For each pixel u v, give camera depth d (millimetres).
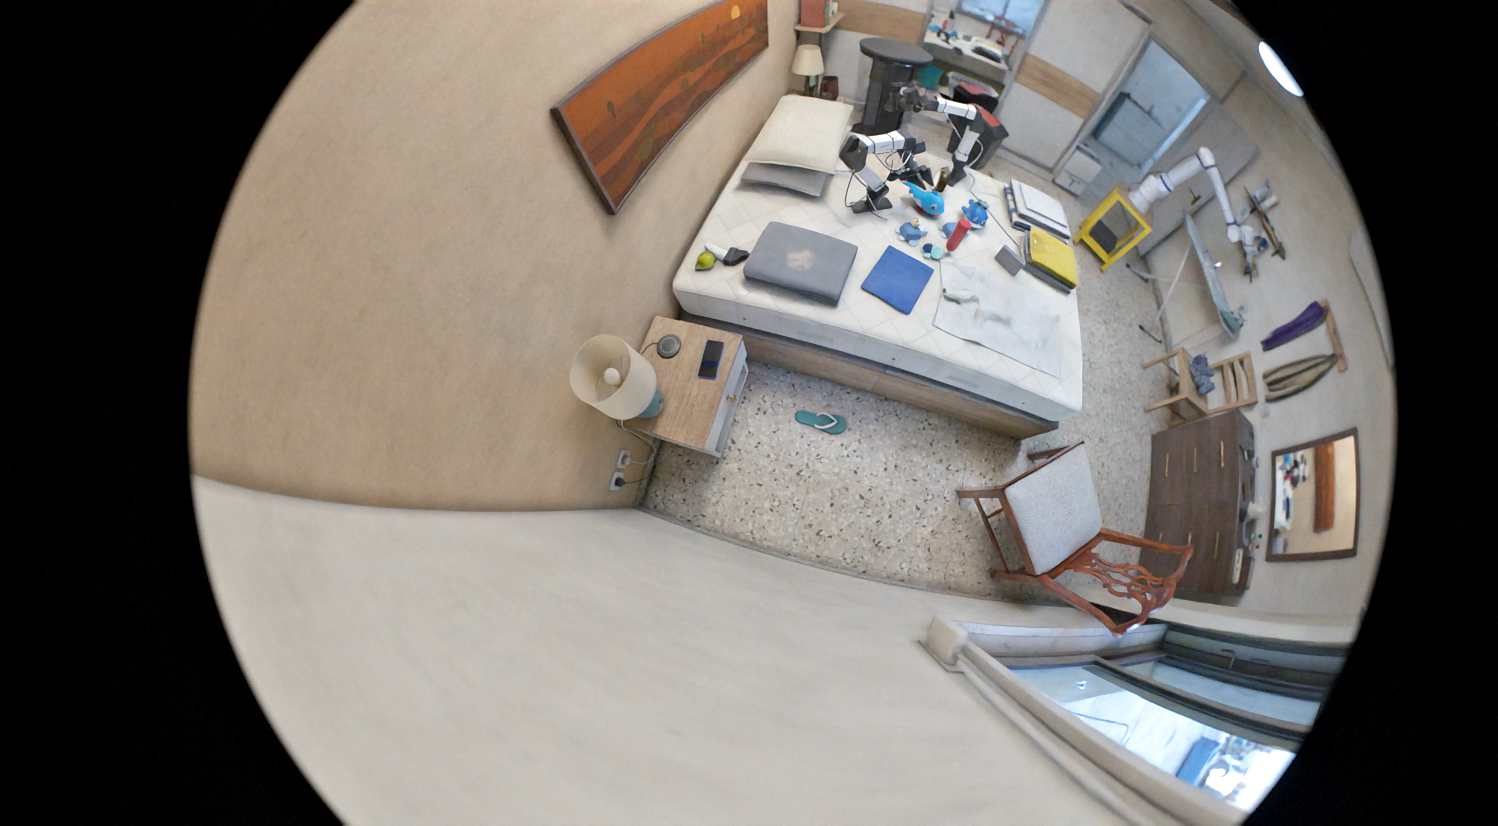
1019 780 210
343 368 224
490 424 635
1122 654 805
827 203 1399
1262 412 816
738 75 1083
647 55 561
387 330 306
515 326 643
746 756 262
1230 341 1157
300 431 140
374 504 311
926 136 2335
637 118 693
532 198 539
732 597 824
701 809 166
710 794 189
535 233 597
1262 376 818
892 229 1371
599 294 935
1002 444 1753
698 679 402
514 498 761
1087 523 1158
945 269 1325
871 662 604
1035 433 1582
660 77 666
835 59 1930
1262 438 810
